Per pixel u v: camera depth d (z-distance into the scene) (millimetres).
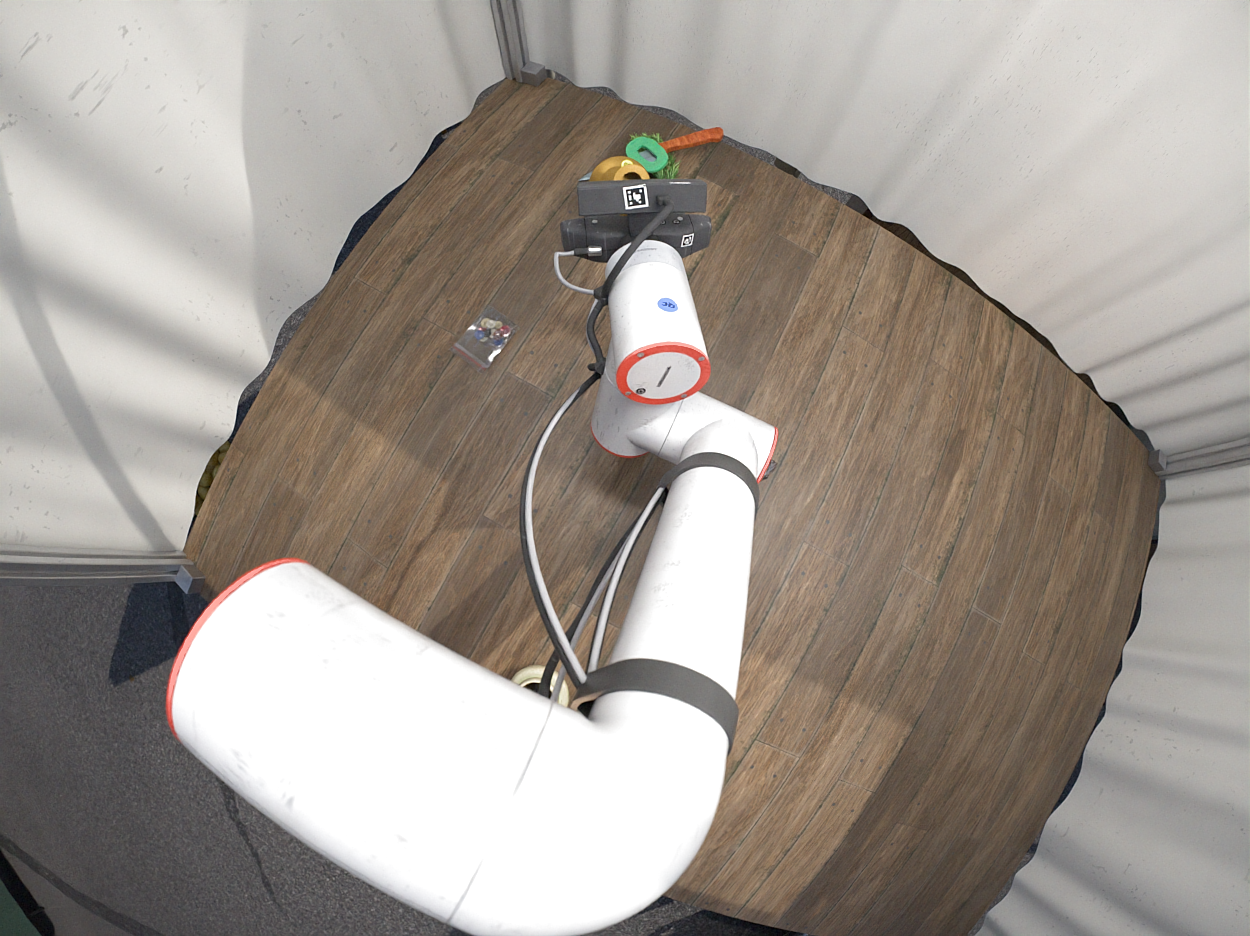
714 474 382
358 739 137
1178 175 302
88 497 445
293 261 657
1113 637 636
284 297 701
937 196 676
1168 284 438
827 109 644
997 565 670
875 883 565
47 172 232
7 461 299
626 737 188
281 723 132
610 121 819
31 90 156
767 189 791
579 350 730
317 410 712
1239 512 445
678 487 386
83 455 429
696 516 336
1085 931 298
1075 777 1172
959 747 612
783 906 563
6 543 302
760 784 612
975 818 581
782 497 692
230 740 126
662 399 427
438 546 676
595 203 425
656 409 451
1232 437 486
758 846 590
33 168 212
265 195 544
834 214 784
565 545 678
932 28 411
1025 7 297
